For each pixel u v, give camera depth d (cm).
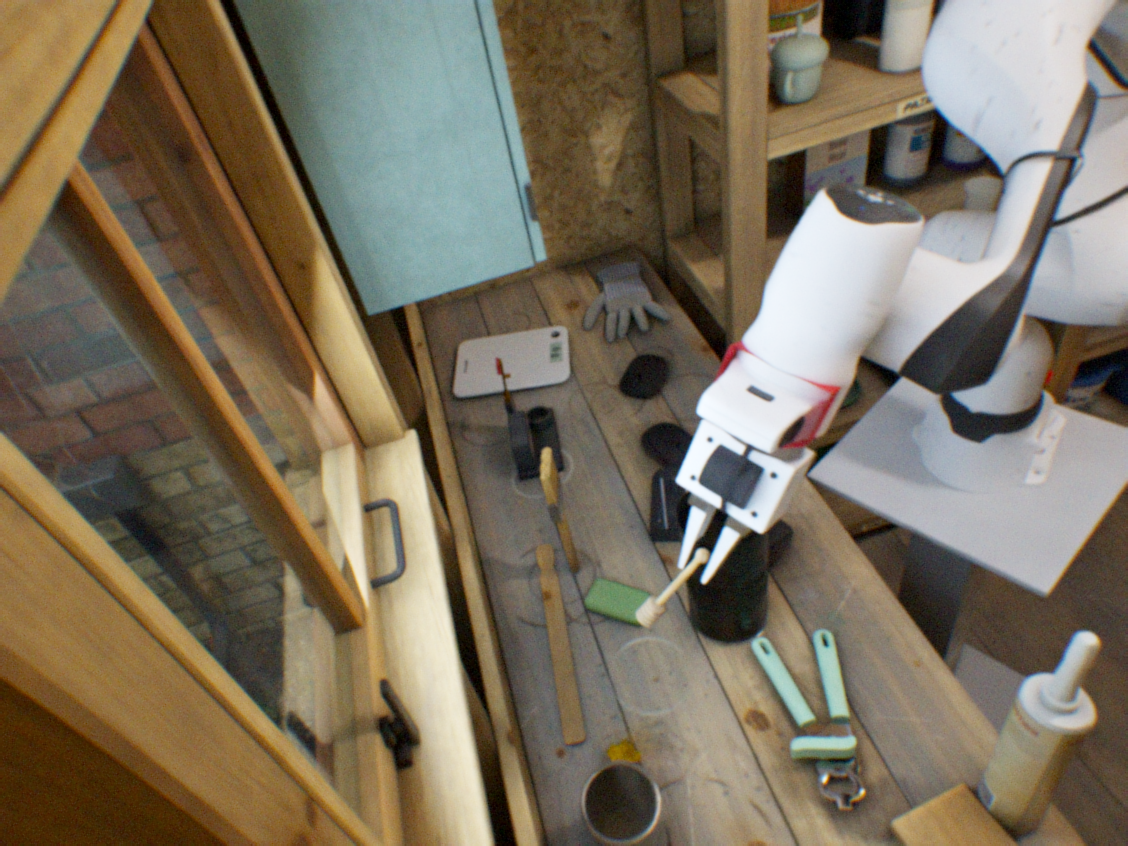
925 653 92.7
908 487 115.3
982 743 84.6
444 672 67.3
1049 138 60.6
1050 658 175.3
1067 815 154.2
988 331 57.9
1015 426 104.8
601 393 137.1
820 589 101.2
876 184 168.5
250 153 66.9
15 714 17.3
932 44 66.0
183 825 21.8
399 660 69.0
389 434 89.8
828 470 120.2
